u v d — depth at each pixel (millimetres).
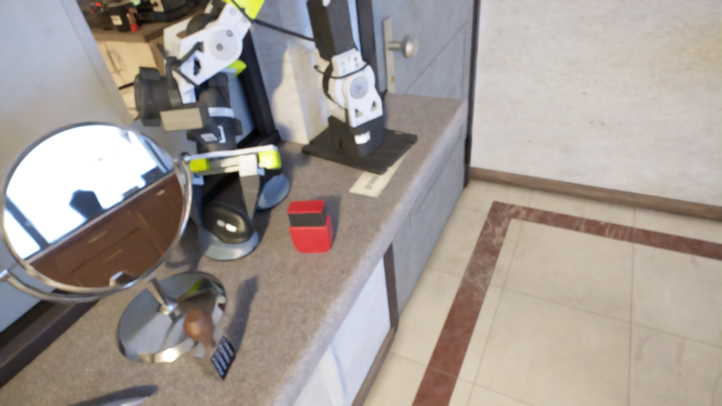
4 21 496
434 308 1695
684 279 1658
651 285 1655
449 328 1616
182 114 446
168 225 471
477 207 2133
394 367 1520
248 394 438
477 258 1871
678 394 1334
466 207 2144
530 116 1974
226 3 526
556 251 1847
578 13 1643
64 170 388
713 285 1621
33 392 471
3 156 523
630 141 1842
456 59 1626
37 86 540
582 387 1386
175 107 455
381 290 1393
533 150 2069
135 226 444
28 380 484
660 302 1593
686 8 1490
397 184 688
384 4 994
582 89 1802
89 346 511
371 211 643
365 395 1432
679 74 1615
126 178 431
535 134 2016
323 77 689
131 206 438
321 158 775
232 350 470
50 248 387
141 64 2163
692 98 1643
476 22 1740
